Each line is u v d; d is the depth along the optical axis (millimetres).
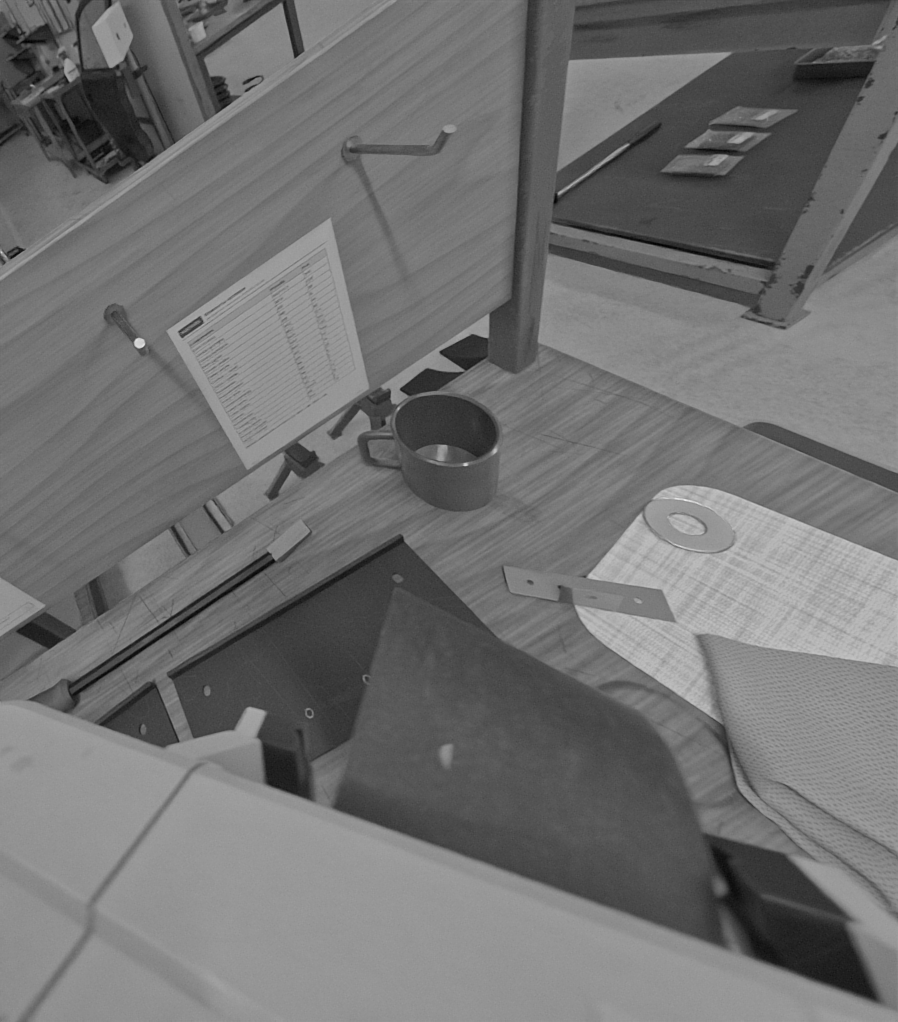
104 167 4090
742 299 1125
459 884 59
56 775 81
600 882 73
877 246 1003
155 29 2639
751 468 353
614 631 330
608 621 334
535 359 484
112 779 79
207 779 79
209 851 64
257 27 5457
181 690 438
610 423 416
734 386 1020
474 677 101
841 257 977
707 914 69
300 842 66
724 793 268
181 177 269
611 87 1844
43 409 323
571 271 1396
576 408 438
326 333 373
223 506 1439
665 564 339
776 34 848
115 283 291
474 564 396
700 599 320
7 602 421
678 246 1174
